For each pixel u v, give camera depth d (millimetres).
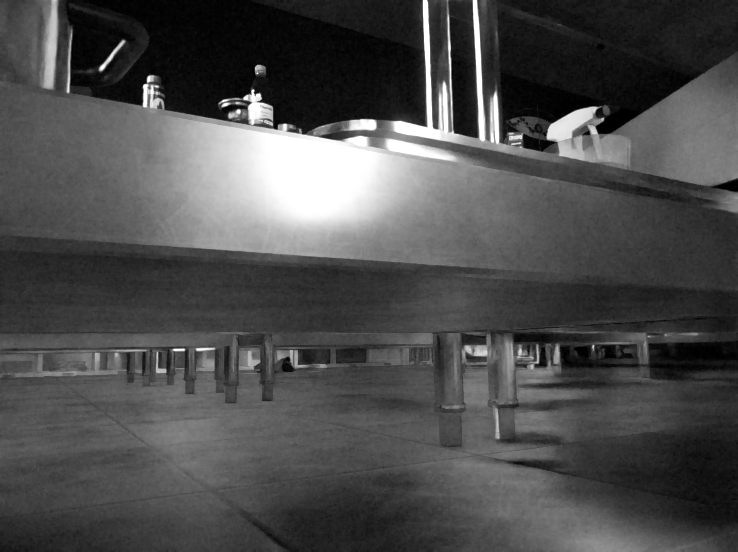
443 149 248
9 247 142
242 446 864
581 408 1316
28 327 522
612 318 566
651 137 815
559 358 3004
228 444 886
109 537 439
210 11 5808
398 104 6817
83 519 489
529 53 7220
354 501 531
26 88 142
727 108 671
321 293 277
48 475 677
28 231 138
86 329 578
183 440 938
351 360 5777
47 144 143
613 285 256
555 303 366
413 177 196
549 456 735
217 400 1763
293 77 6179
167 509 516
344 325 601
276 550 402
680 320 634
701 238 274
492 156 258
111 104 151
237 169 166
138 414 1379
